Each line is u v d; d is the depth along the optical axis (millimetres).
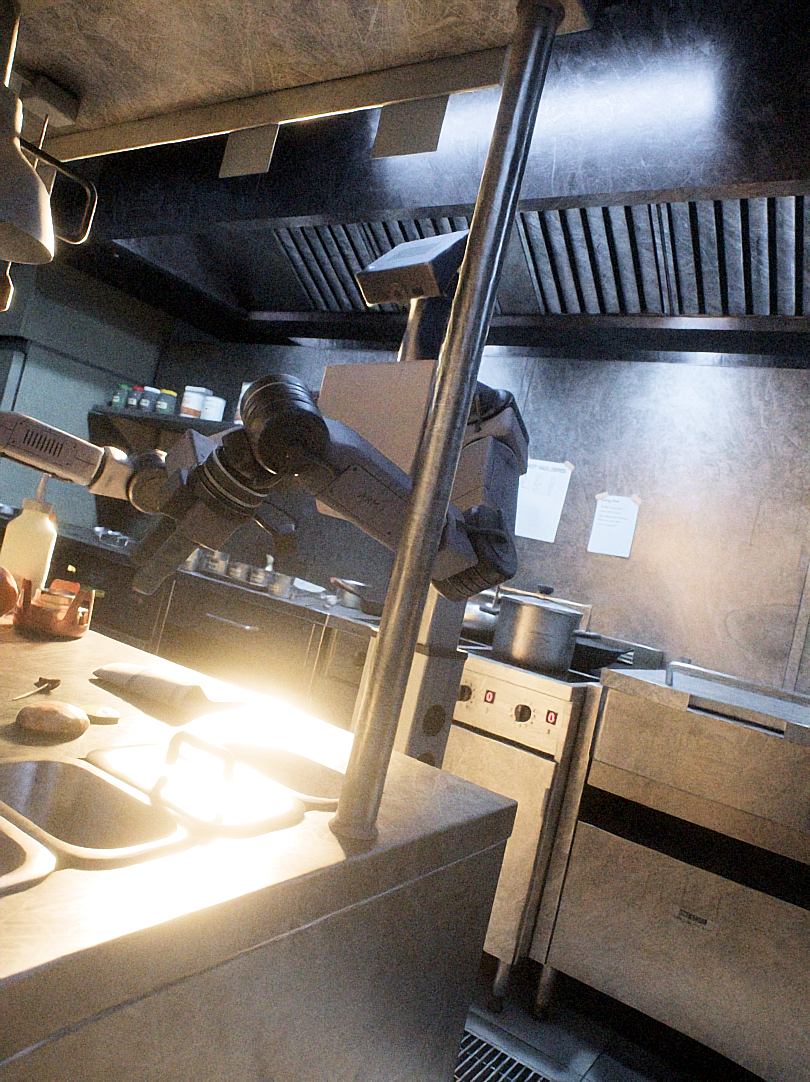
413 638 586
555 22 603
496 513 936
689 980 1744
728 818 1703
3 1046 330
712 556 2518
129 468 1331
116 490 1339
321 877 505
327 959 532
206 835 546
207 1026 440
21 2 730
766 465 2473
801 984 1629
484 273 589
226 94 837
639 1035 1964
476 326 589
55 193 3070
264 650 2447
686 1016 1735
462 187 2133
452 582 872
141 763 629
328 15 672
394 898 596
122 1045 388
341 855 536
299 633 2382
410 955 636
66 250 3583
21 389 3609
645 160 1855
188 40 754
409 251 1321
